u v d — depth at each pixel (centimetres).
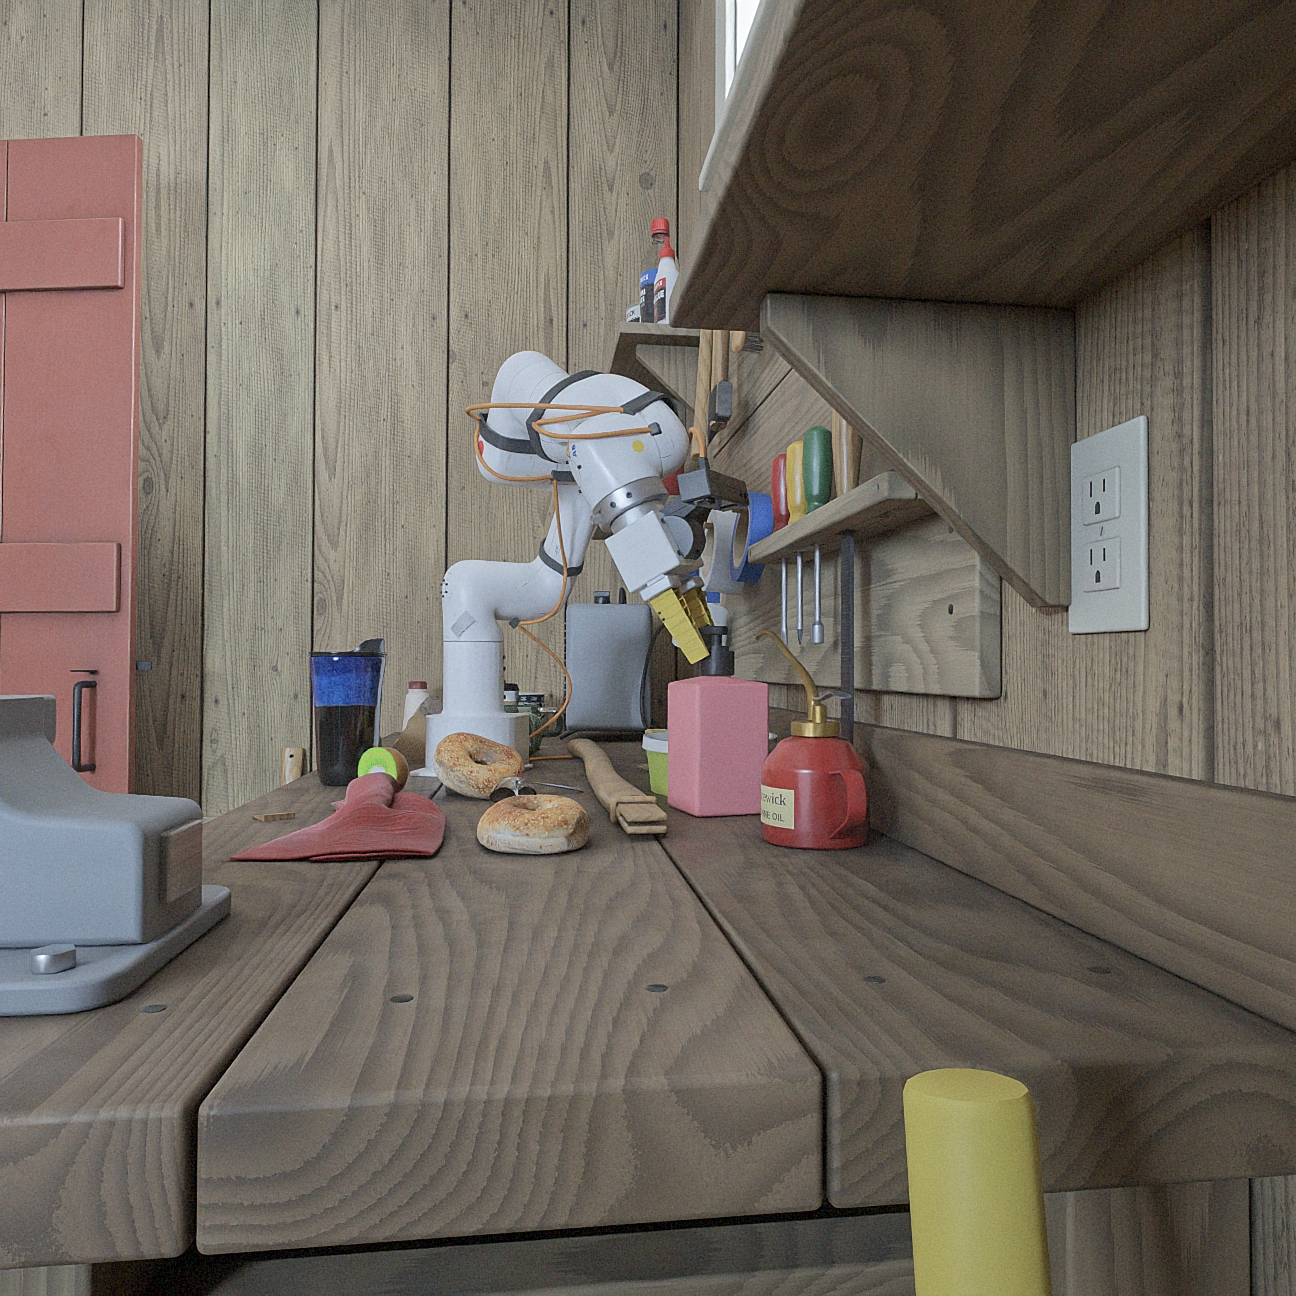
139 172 175.8
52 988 37.3
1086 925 49.3
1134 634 50.5
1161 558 48.4
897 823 74.9
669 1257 41.1
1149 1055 34.3
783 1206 32.3
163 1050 34.2
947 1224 20.5
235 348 200.1
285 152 202.2
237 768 198.8
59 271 174.1
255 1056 33.7
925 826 69.6
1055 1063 33.8
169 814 45.8
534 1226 31.3
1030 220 45.1
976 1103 20.8
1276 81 34.3
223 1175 30.0
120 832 42.0
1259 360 42.0
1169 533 47.8
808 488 89.1
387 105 205.0
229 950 46.1
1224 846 39.5
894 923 51.4
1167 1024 37.0
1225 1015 38.0
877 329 54.2
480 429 112.0
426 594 204.5
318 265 202.7
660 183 212.6
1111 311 52.7
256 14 201.8
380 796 79.6
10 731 45.6
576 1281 39.5
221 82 200.7
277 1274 39.9
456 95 207.1
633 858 68.5
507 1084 31.5
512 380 105.8
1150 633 49.2
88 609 172.5
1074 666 56.1
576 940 48.0
